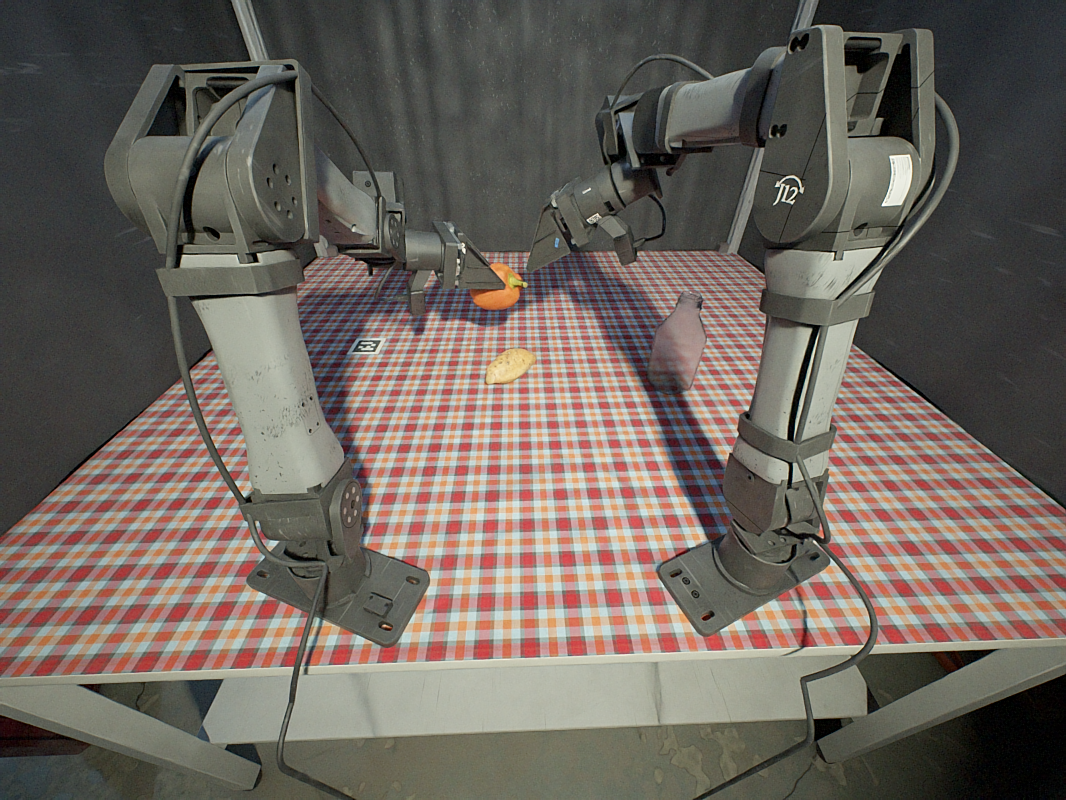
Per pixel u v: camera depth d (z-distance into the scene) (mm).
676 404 667
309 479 327
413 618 400
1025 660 511
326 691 780
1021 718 933
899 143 253
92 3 588
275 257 274
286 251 287
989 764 868
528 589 423
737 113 315
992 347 586
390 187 536
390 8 909
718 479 541
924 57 246
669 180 1147
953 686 598
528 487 530
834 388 315
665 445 592
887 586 427
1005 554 456
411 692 779
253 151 235
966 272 620
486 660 373
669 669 811
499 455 575
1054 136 515
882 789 838
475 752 882
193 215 243
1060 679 969
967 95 610
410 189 1141
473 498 515
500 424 627
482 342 824
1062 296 507
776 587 409
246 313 270
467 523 486
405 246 569
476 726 738
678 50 973
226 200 237
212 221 246
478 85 998
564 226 554
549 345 815
